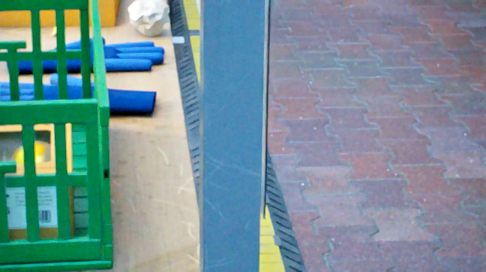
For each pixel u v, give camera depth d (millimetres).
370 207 3505
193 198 1434
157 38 1995
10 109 1199
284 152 3870
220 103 1069
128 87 1780
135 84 1792
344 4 5419
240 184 1098
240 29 1048
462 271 3160
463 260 3215
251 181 1097
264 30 1053
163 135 1612
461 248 3279
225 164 1090
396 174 3720
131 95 1695
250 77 1064
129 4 2174
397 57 4751
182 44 2218
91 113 1210
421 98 4334
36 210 1240
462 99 4330
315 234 3344
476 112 4214
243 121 1077
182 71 4507
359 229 3375
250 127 1080
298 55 4757
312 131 4035
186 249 1316
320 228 3378
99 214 1250
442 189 3626
